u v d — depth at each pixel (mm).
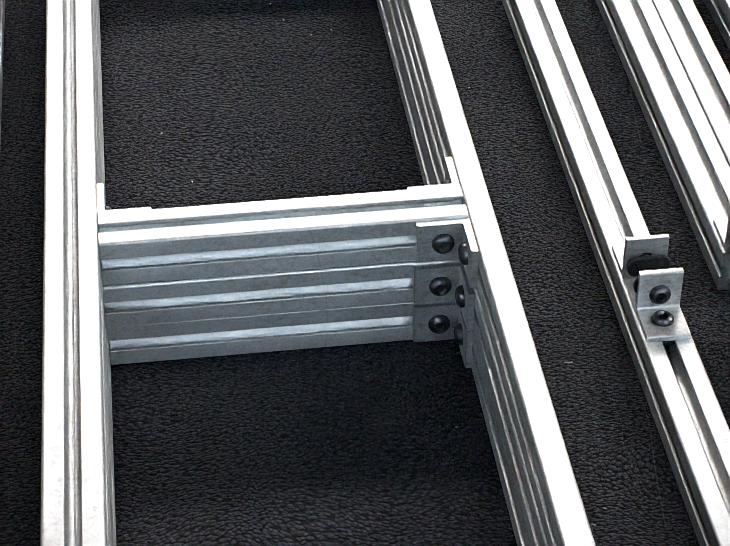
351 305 916
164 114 1096
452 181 916
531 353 813
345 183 1042
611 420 926
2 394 907
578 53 1192
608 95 1154
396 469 866
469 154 931
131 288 892
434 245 893
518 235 1044
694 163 1053
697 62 1137
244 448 877
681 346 931
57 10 1041
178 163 1058
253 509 846
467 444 878
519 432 802
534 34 1162
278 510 845
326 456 872
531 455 786
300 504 848
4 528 837
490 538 831
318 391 908
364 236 891
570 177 1072
